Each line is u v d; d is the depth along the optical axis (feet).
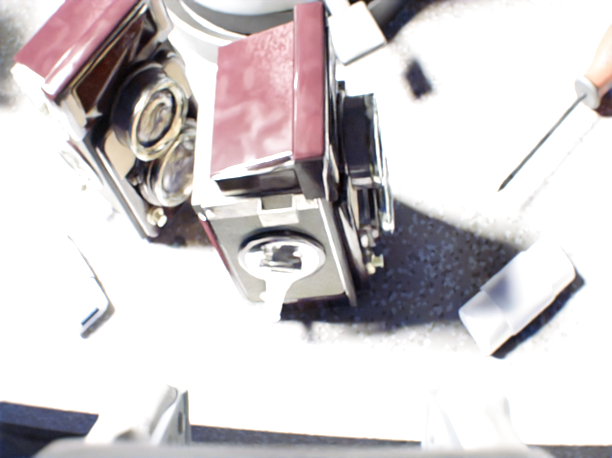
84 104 1.230
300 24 1.137
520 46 1.547
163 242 1.525
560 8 1.566
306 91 1.087
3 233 1.612
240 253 1.242
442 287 1.378
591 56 1.506
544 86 1.499
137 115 1.256
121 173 1.351
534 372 1.284
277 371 1.376
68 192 1.619
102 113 1.271
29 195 1.637
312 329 1.395
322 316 1.401
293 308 1.395
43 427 1.553
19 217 1.620
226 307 1.444
